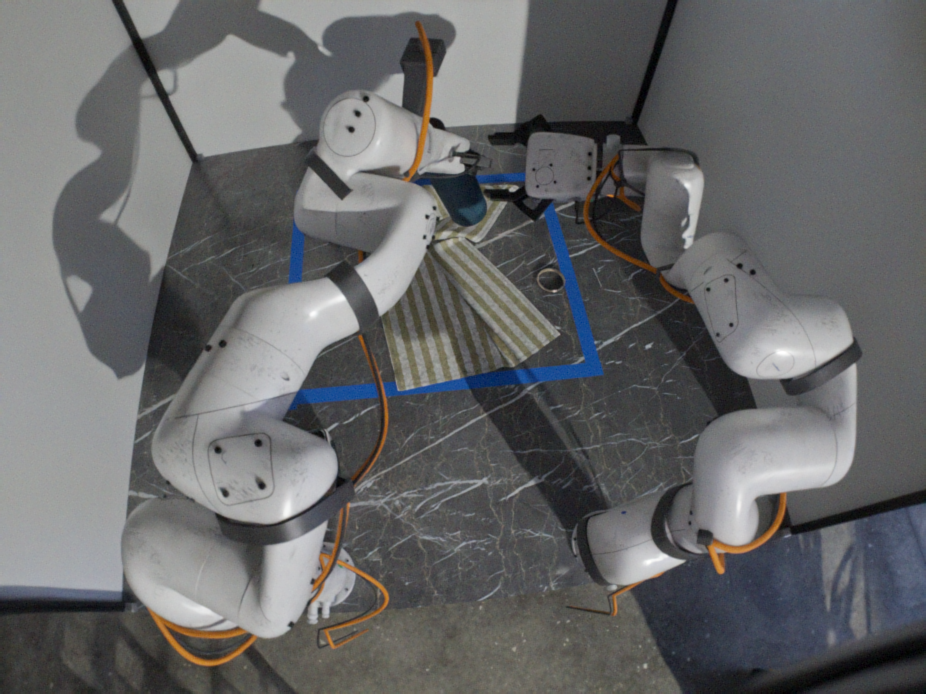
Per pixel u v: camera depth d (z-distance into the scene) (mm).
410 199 429
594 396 1062
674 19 1135
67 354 805
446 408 1050
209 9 1011
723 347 436
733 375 1083
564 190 690
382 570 897
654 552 526
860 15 590
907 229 588
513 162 1393
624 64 1302
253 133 1385
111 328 964
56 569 681
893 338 640
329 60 1210
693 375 1084
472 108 1414
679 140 1251
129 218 1054
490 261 1227
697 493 432
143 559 355
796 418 412
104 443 894
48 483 706
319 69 1230
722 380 1078
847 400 400
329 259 1231
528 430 1028
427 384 1071
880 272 654
